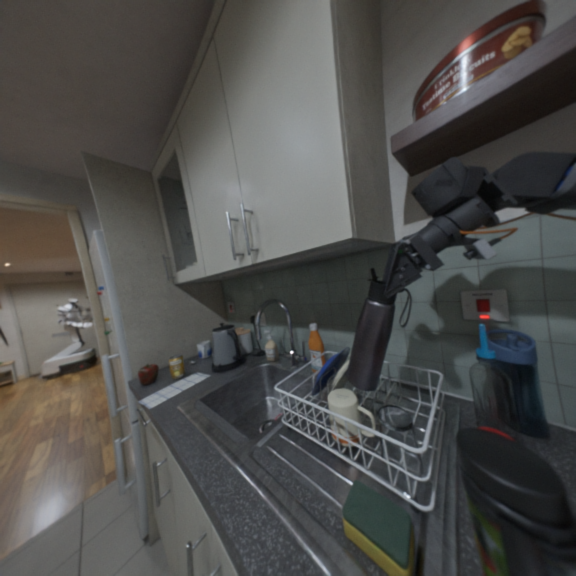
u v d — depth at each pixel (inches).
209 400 33.32
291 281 40.92
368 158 21.25
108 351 61.79
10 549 54.82
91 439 85.26
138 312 46.11
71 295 204.23
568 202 12.55
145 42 32.02
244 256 28.93
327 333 36.53
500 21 14.95
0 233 96.76
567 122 18.13
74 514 57.89
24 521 60.11
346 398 19.60
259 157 23.94
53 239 108.98
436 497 15.09
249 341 50.19
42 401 131.30
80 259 59.52
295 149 20.27
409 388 27.28
